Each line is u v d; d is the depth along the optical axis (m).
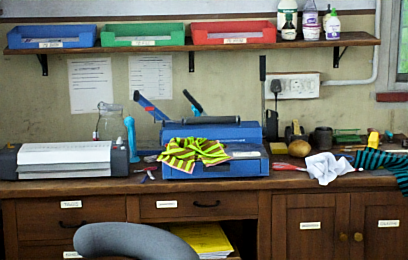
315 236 3.061
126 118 3.151
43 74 3.411
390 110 3.535
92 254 2.518
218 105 3.491
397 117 3.545
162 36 3.352
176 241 2.402
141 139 3.515
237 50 3.431
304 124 3.533
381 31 3.438
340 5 3.403
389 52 3.465
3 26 3.357
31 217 2.976
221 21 3.382
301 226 3.047
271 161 3.189
